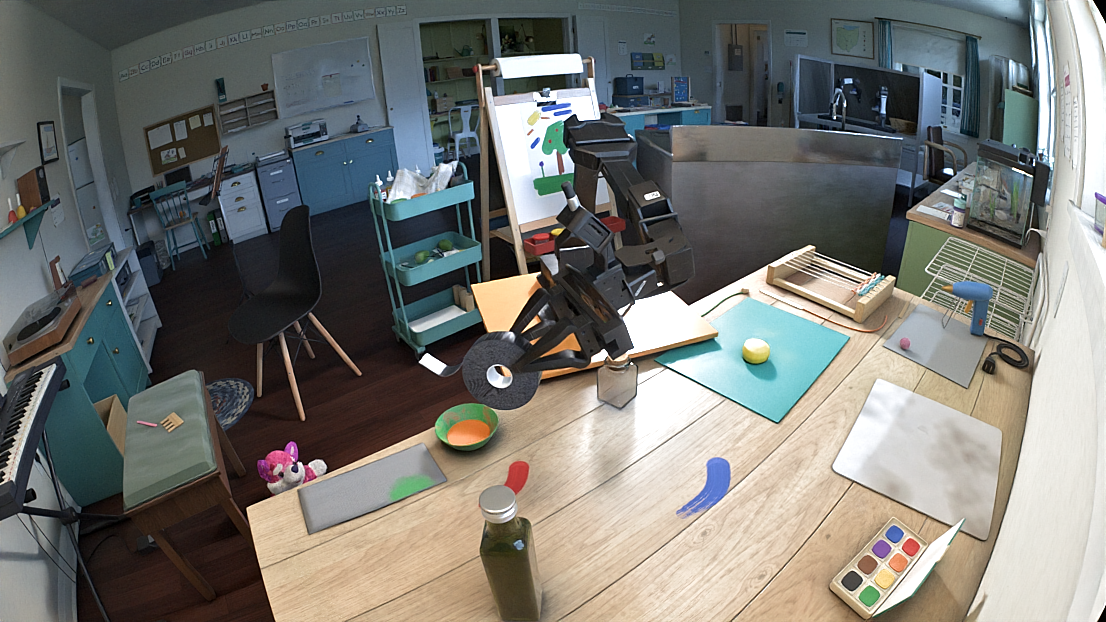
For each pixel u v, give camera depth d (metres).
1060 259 0.676
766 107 11.166
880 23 4.657
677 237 0.520
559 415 0.796
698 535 0.560
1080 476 0.206
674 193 1.973
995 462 0.532
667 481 0.649
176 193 3.896
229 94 4.331
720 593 0.481
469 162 6.801
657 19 7.340
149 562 1.206
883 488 0.561
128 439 1.085
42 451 1.187
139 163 3.949
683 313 1.013
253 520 0.603
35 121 1.505
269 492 1.576
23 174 1.393
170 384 1.343
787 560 0.502
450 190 2.062
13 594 0.505
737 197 1.982
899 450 0.616
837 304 1.005
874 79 4.692
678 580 0.506
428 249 2.437
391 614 0.485
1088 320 0.313
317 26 4.603
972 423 0.622
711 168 1.921
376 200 2.035
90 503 1.387
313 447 1.803
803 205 1.998
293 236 2.037
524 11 6.006
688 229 2.051
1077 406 0.295
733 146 1.862
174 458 1.027
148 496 0.930
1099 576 0.065
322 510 0.625
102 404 1.651
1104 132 0.345
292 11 4.352
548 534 0.587
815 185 1.952
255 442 1.826
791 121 6.712
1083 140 0.423
